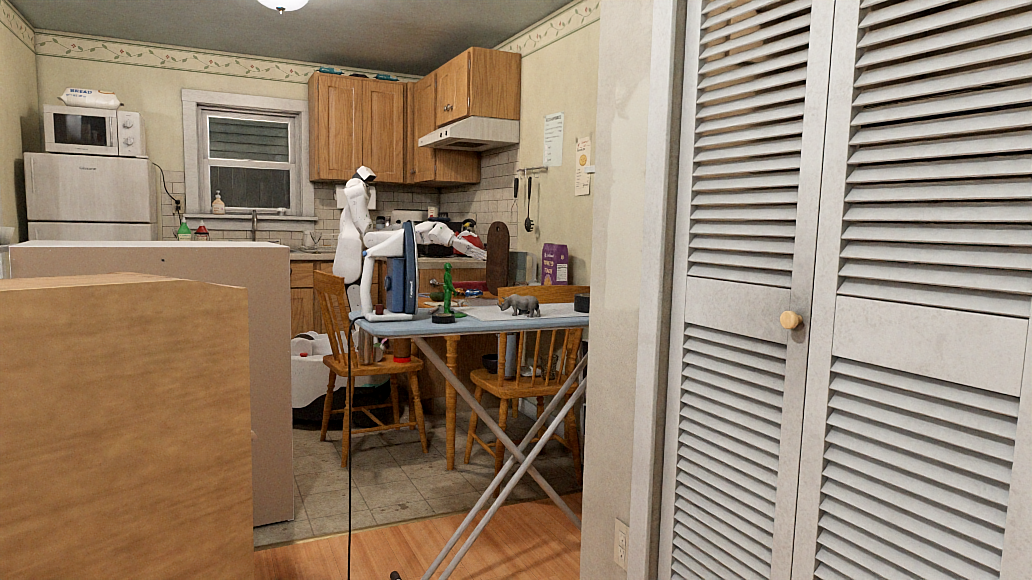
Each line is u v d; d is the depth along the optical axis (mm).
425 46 4173
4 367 977
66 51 4053
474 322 1714
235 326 1288
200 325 1227
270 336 2318
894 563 986
